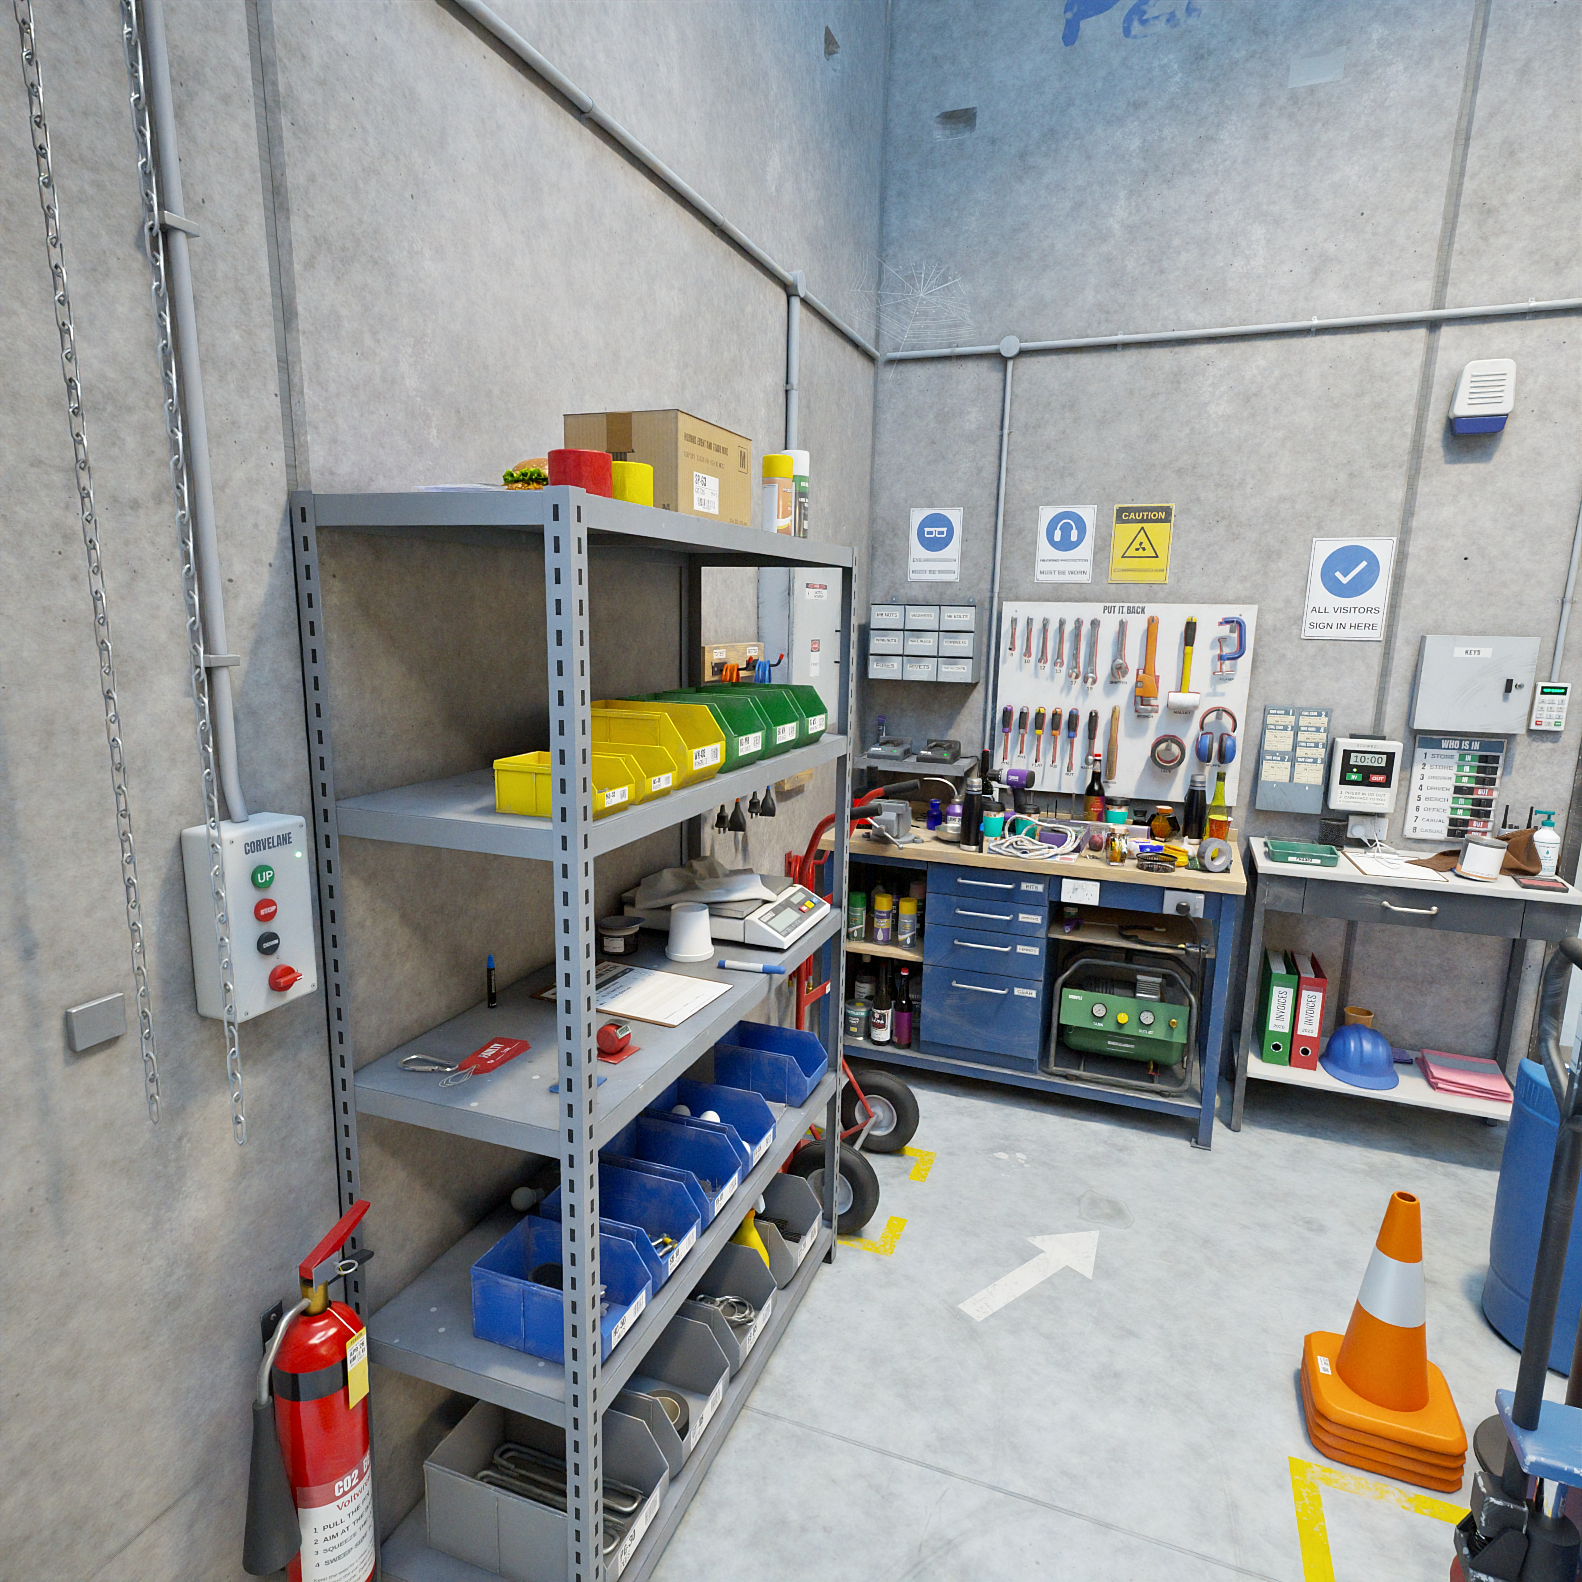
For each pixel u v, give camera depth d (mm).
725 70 2466
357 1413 1459
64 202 1092
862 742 4048
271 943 1317
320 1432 1419
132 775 1210
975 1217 2866
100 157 1122
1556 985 1610
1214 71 3258
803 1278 2439
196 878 1272
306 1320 1423
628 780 1466
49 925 1136
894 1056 3603
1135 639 3593
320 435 1423
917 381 3740
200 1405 1383
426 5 1548
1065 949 3911
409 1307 1687
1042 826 3672
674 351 2345
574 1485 1510
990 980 3430
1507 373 3070
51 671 1115
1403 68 3092
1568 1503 1721
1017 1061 3466
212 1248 1376
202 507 1238
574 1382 1476
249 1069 1403
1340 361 3270
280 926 1337
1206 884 3096
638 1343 1620
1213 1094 3228
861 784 4081
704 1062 2601
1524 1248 2368
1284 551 3415
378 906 1605
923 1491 1982
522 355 1826
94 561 1148
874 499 3870
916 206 3638
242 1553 1476
